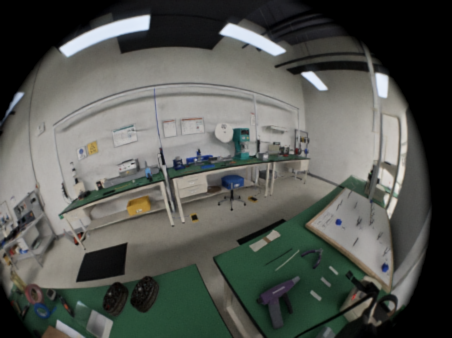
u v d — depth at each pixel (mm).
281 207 2076
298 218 604
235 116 2230
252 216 1942
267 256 433
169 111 1760
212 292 968
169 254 1405
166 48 1053
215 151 2414
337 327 110
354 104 1099
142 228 1886
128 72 1086
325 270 304
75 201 1318
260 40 719
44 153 844
